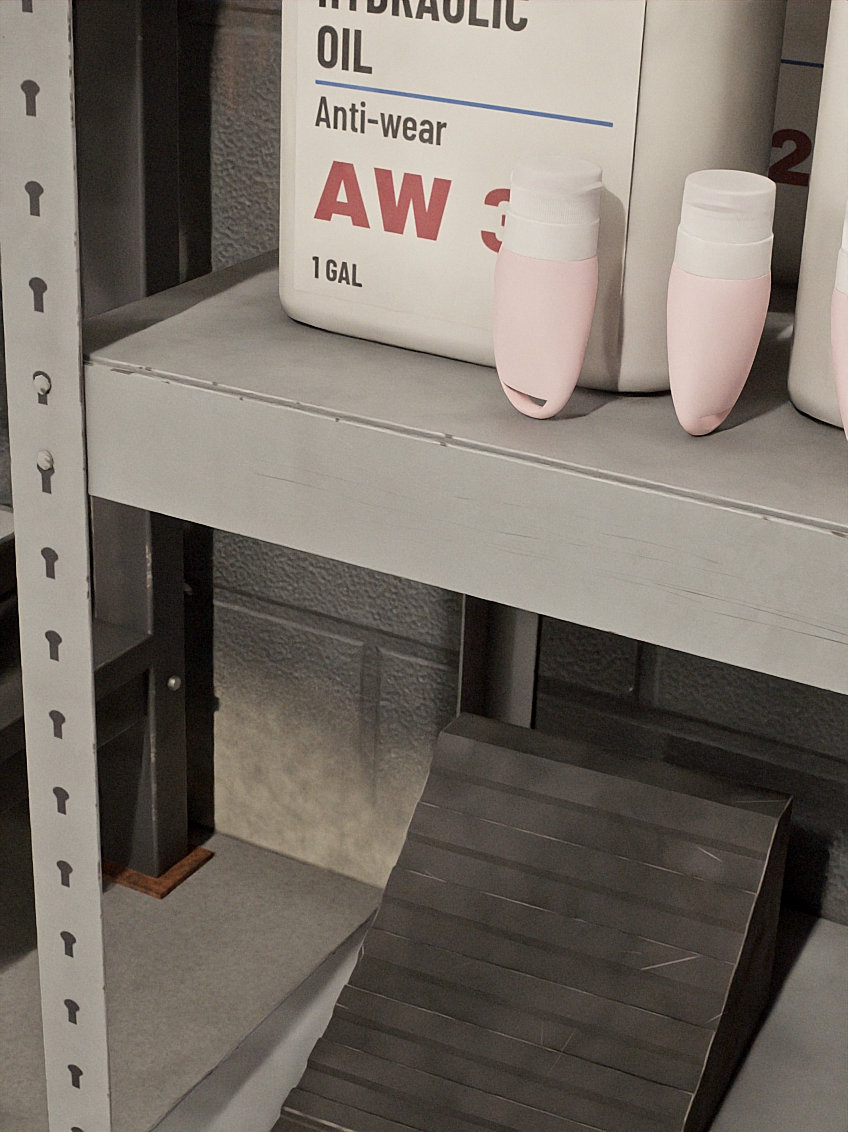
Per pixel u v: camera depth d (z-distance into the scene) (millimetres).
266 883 1370
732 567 620
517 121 682
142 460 728
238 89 1191
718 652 633
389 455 671
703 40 650
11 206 713
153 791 1329
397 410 682
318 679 1327
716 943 983
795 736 1156
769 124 712
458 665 1263
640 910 1002
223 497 715
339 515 691
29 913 1322
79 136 1265
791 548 607
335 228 739
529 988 991
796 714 1150
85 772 800
